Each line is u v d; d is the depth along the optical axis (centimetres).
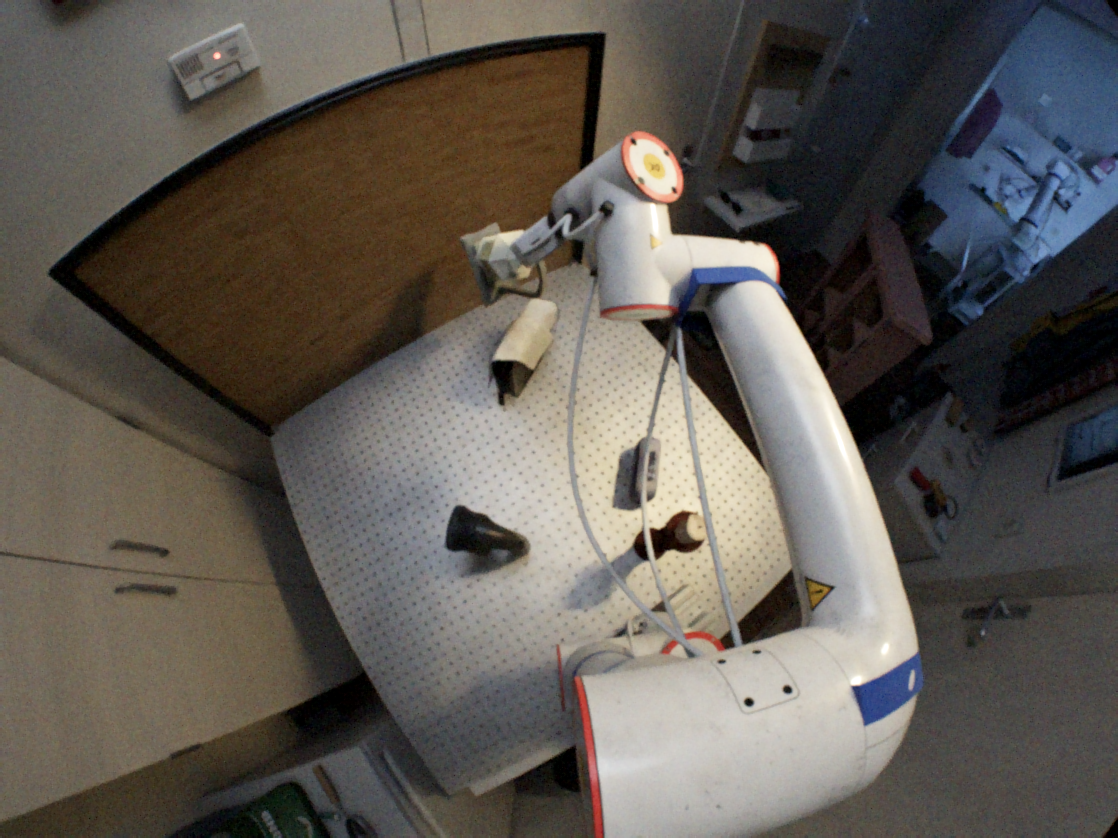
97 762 20.9
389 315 86.8
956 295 215.2
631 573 77.4
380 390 93.8
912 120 125.1
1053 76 92.7
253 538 97.6
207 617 61.1
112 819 25.1
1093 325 55.5
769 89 83.7
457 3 40.0
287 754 69.1
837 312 121.4
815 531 20.8
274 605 89.5
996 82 132.6
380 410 91.6
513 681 67.6
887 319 86.7
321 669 91.5
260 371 72.3
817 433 22.9
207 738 41.2
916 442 94.5
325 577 74.5
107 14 15.1
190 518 72.4
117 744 25.3
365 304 79.2
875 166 163.0
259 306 60.5
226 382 67.3
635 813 10.5
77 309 37.9
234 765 60.5
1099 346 52.8
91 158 25.7
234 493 98.7
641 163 30.7
